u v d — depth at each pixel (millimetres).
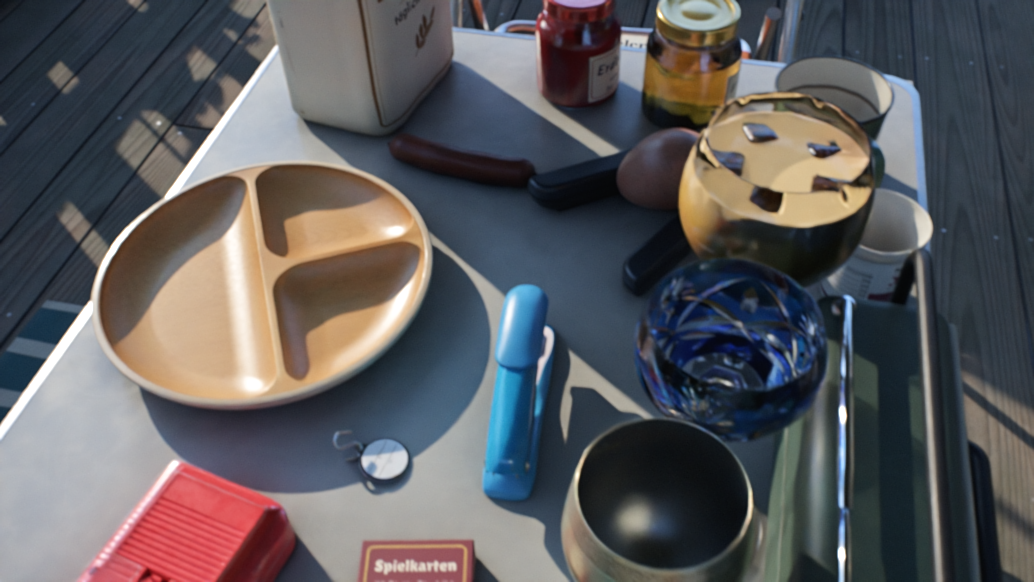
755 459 591
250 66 2121
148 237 716
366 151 804
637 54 891
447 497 578
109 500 582
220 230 731
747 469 586
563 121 825
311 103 806
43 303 1650
